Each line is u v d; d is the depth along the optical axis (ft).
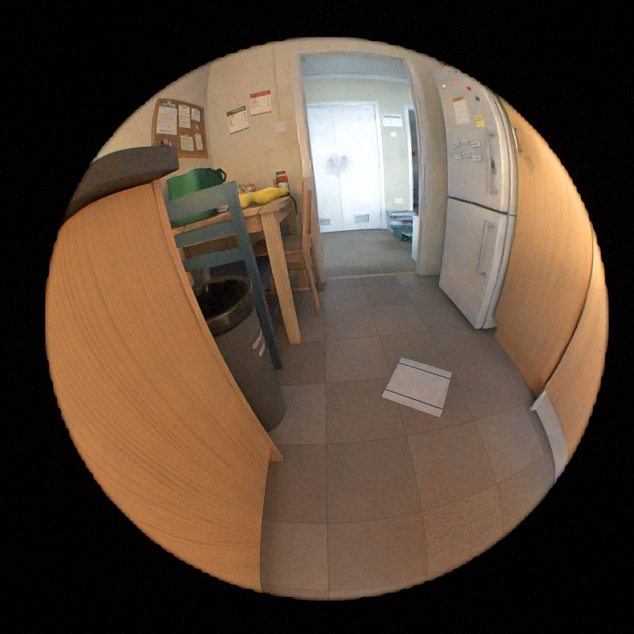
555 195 1.312
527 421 2.075
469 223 3.339
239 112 3.448
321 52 2.365
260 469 1.643
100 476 0.250
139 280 0.693
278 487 2.032
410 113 11.906
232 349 1.811
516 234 2.415
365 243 8.796
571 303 1.501
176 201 1.973
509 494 1.355
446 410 2.604
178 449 0.775
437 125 3.601
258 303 2.990
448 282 4.556
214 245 4.571
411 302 4.855
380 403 2.875
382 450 2.316
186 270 2.601
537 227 1.916
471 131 2.285
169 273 0.894
